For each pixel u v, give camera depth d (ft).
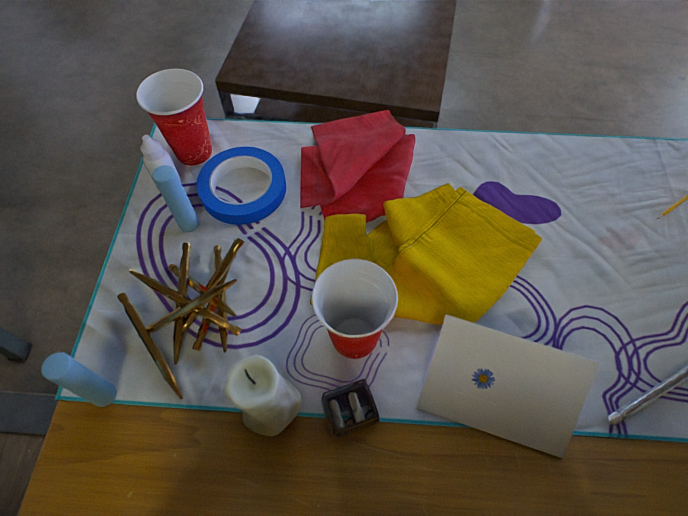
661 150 2.241
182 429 1.642
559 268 1.937
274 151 2.254
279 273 1.934
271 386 1.347
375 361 1.752
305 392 1.698
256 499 1.534
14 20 7.061
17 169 5.661
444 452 1.600
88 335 1.809
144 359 1.762
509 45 6.708
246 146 2.271
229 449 1.609
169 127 1.973
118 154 5.766
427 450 1.603
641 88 6.265
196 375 1.731
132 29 6.939
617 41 6.734
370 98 4.141
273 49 4.469
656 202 2.095
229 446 1.614
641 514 1.506
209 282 1.813
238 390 1.346
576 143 2.266
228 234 2.028
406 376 1.724
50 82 6.398
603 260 1.954
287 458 1.594
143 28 6.948
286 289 1.899
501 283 1.874
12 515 3.493
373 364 1.747
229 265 1.838
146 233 2.033
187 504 1.529
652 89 6.255
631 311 1.842
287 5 4.801
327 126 2.322
